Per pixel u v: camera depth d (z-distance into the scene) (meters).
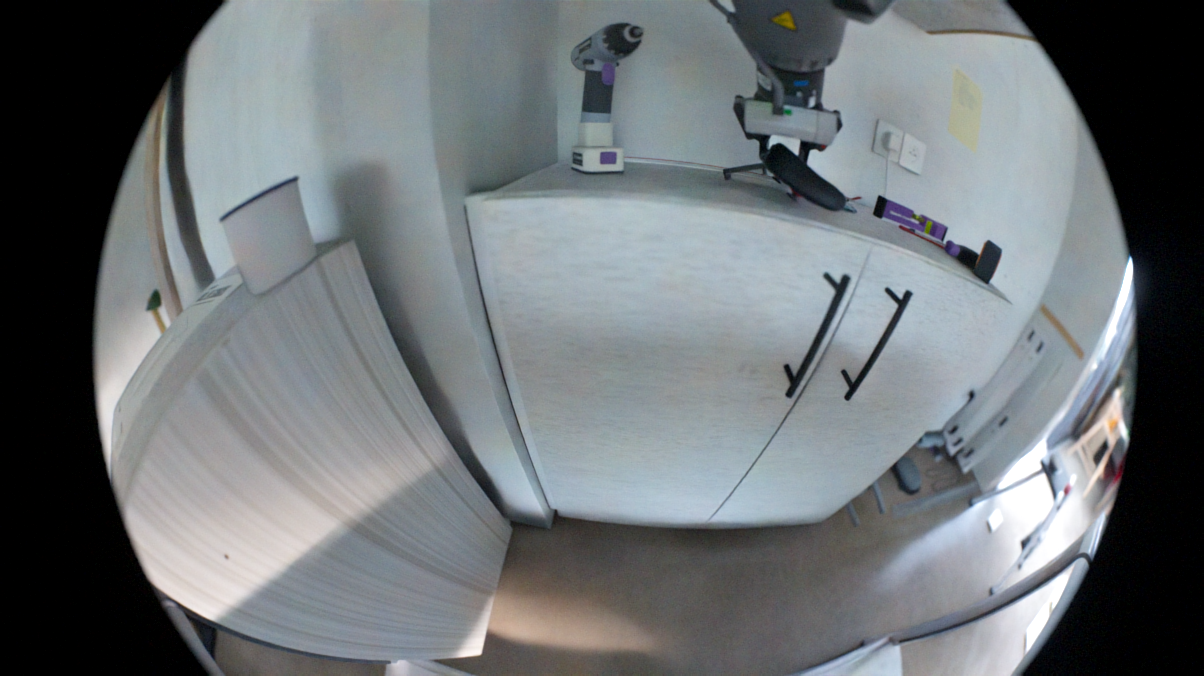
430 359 0.386
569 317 0.341
